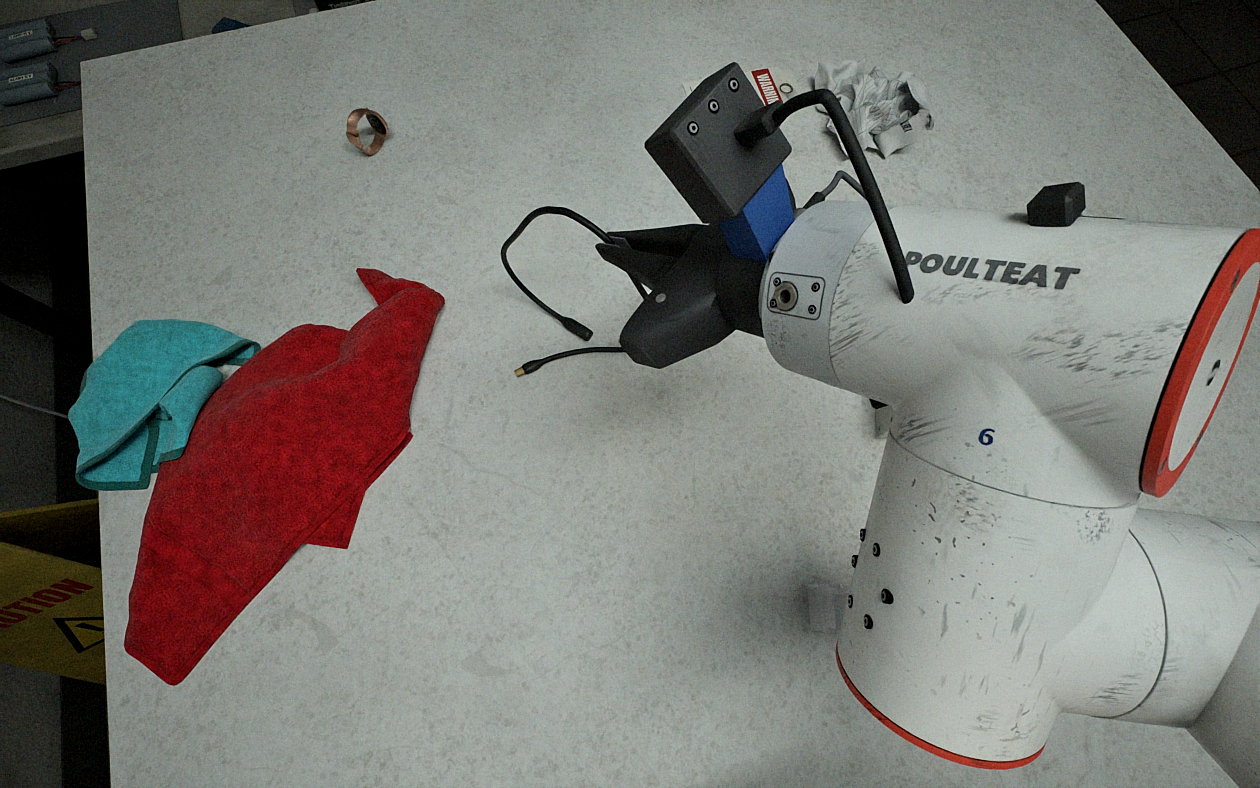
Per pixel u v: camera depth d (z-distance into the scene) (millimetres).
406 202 621
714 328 290
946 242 194
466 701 460
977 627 191
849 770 452
